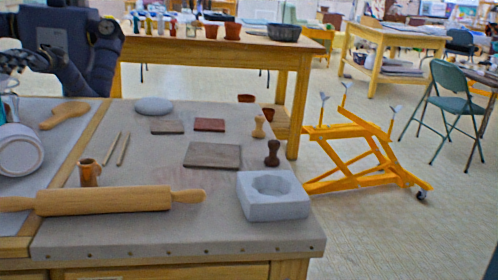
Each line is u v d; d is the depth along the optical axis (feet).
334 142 10.780
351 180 8.019
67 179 2.748
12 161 2.602
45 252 2.090
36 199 2.224
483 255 6.682
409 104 15.045
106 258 2.171
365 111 13.691
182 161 3.126
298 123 9.130
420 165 9.886
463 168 9.957
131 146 3.295
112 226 2.282
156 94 13.304
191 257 2.265
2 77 3.885
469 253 6.698
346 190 8.343
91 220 2.316
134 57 7.911
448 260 6.470
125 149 3.232
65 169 2.845
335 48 26.120
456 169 9.861
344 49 17.752
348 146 10.607
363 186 8.280
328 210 7.549
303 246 2.363
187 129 3.751
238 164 3.103
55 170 2.814
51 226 2.231
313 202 7.770
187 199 2.466
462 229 7.364
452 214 7.832
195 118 3.967
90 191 2.315
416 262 6.348
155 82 14.647
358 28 16.318
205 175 2.946
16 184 2.599
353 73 19.332
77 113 3.773
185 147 3.375
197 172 2.978
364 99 15.117
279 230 2.394
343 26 26.896
